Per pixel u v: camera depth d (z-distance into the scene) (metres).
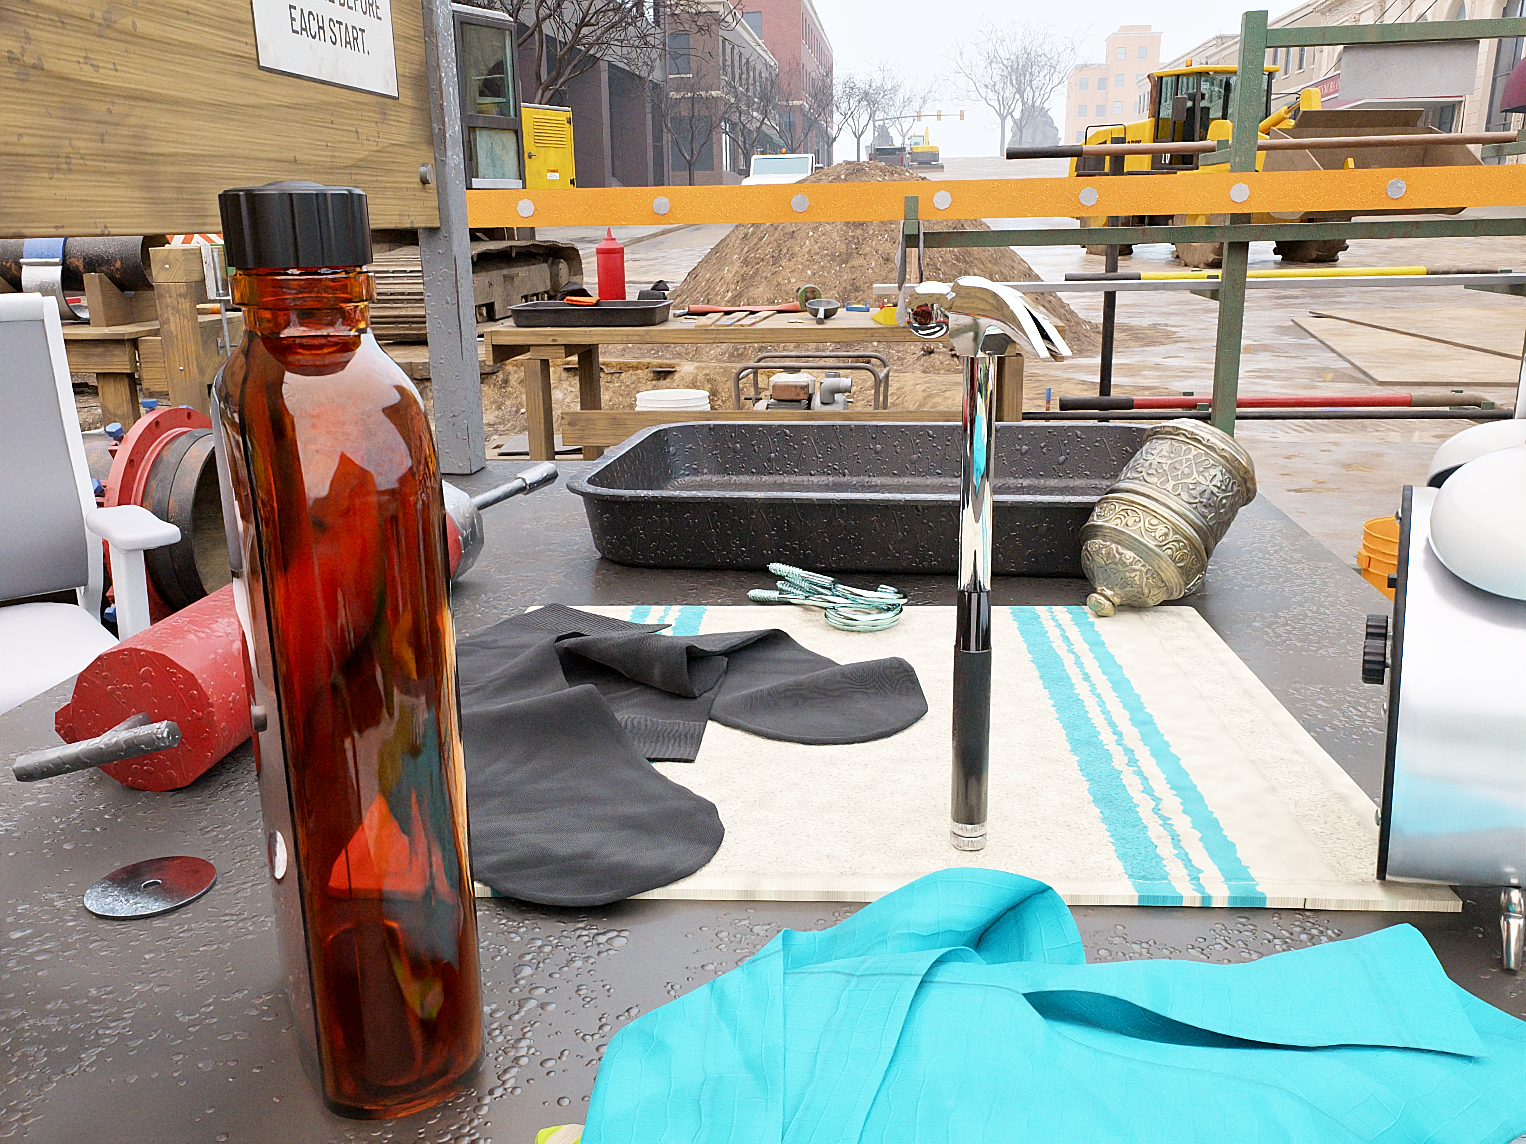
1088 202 2.748
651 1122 0.276
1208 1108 0.275
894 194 2.791
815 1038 0.297
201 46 0.690
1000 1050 0.287
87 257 3.548
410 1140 0.302
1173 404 3.629
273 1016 0.350
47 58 0.570
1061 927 0.342
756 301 10.217
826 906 0.399
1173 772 0.479
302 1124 0.308
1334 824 0.437
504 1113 0.310
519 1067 0.327
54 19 0.574
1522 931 0.360
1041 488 0.969
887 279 10.022
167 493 2.971
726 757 0.501
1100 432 0.970
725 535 0.767
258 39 0.748
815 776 0.482
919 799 0.462
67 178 0.583
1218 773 0.478
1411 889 0.396
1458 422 6.493
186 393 3.442
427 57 1.003
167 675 0.476
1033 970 0.321
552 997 0.355
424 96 0.999
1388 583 0.388
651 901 0.404
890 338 3.165
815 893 0.401
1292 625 0.658
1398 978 0.324
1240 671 0.584
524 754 0.496
